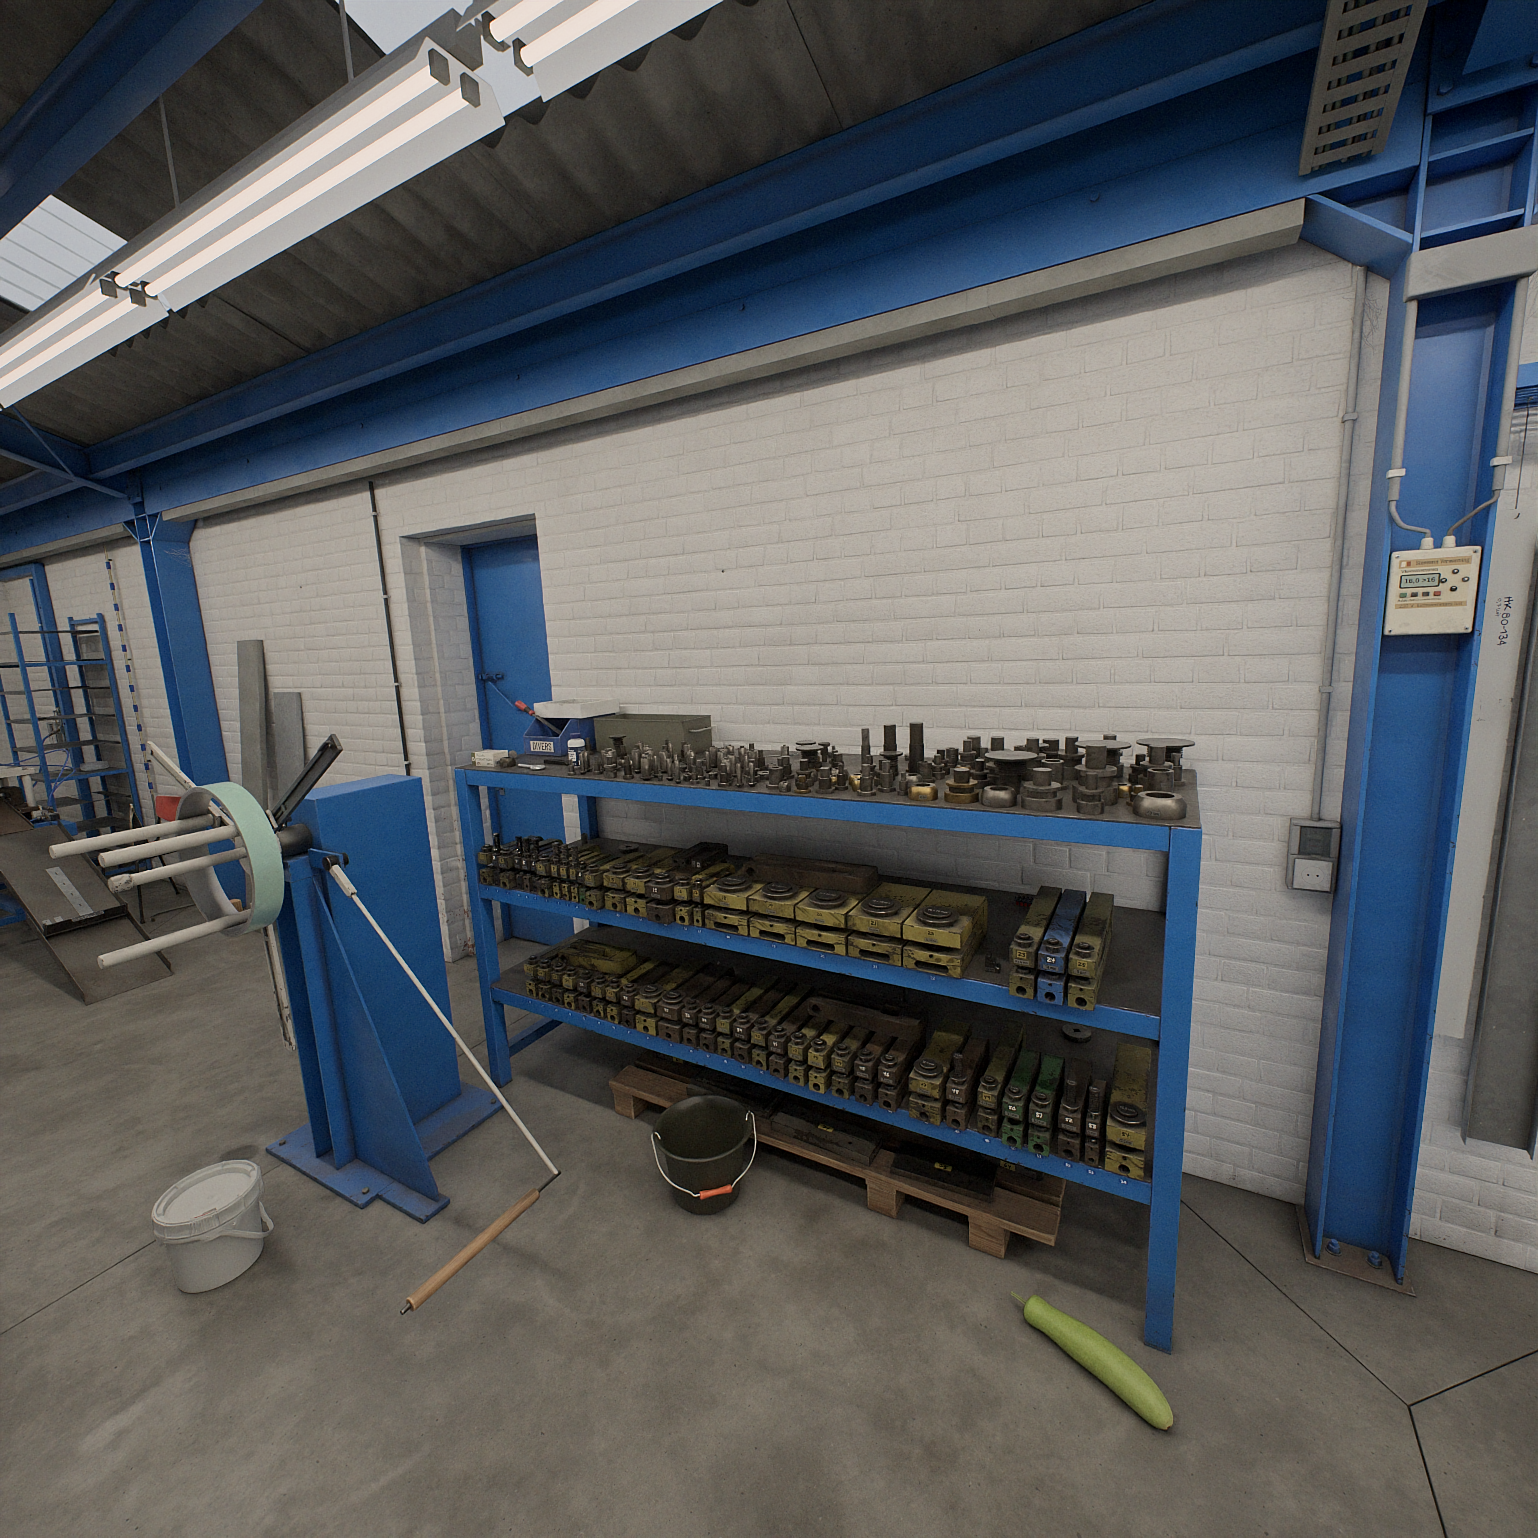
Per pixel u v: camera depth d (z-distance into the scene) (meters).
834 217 2.012
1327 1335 1.801
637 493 2.969
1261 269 1.874
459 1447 1.635
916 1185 2.165
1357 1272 1.963
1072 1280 1.982
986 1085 1.893
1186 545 2.057
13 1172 2.593
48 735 6.280
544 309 2.485
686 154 2.060
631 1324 1.911
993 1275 2.008
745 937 2.208
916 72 1.816
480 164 2.206
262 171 1.724
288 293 2.884
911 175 1.841
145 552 4.783
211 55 1.929
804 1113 2.462
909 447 2.394
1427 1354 1.744
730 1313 1.930
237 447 4.000
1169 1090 1.667
